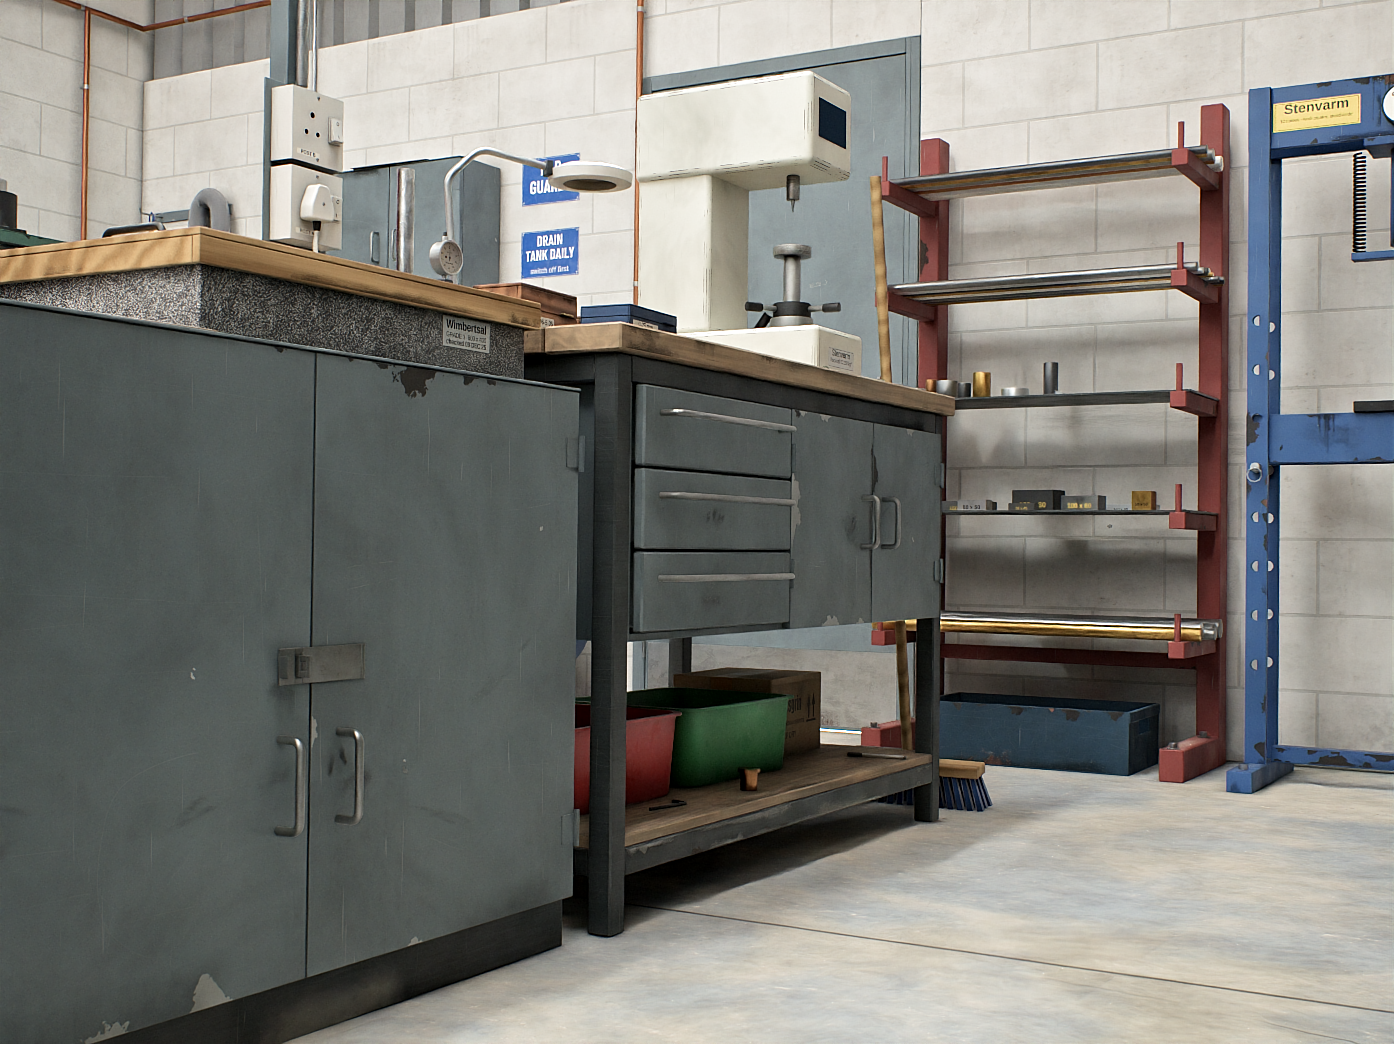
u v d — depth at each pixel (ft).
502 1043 6.097
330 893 6.196
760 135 11.146
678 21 17.627
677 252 11.496
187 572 5.595
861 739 14.607
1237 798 12.424
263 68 20.688
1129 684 15.051
